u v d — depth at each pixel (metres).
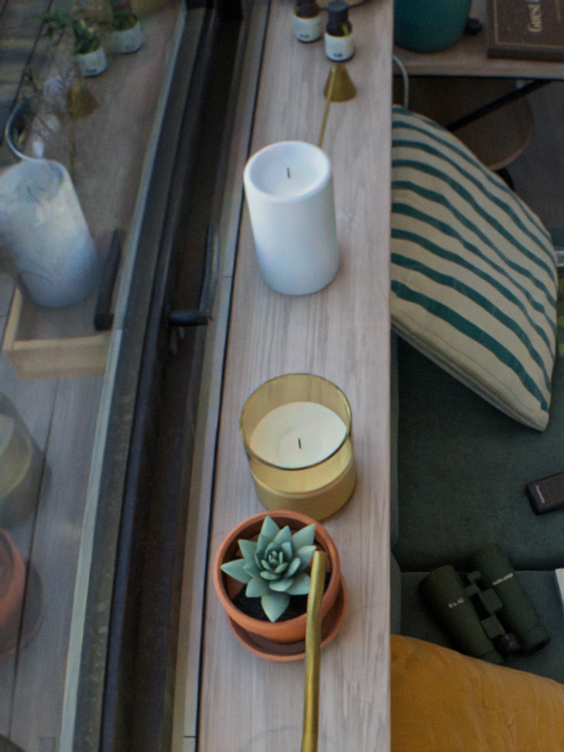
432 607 1.285
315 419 0.745
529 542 1.355
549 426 1.412
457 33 1.268
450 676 1.028
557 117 2.255
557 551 1.354
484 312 1.253
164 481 0.745
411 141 1.248
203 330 0.819
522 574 1.342
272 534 0.678
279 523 0.700
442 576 1.279
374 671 0.734
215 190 0.850
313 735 0.652
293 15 0.994
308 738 0.652
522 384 1.332
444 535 1.355
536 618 1.275
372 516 0.778
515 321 1.294
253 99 0.941
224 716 0.719
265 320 0.841
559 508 1.366
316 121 0.930
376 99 0.943
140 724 0.679
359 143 0.919
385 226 0.881
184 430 0.761
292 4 1.001
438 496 1.372
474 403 1.421
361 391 0.817
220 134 0.876
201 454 0.793
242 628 0.733
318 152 0.759
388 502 0.783
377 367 0.826
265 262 0.821
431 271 1.203
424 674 1.004
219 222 0.872
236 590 0.689
